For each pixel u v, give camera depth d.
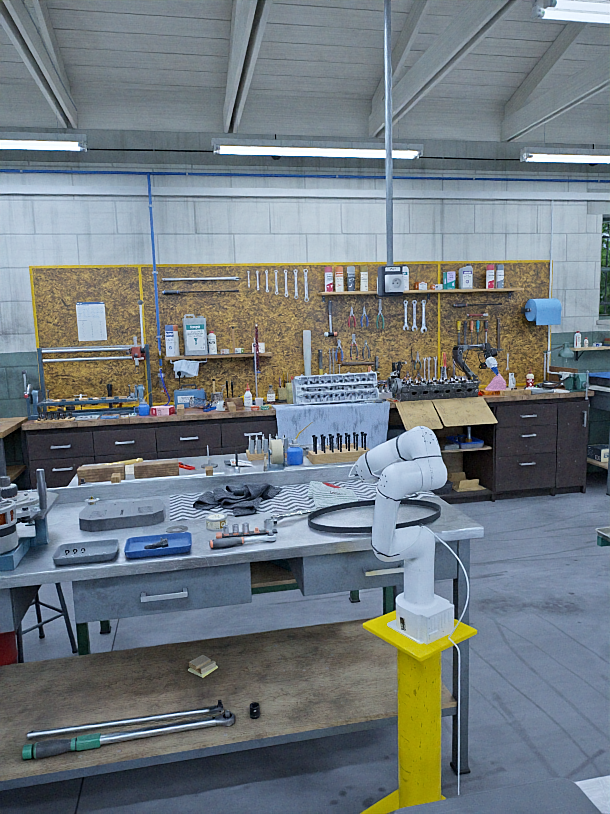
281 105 4.769
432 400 4.633
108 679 2.145
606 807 0.798
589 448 5.409
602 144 5.354
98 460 4.239
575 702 2.344
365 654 2.255
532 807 0.716
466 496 4.869
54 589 3.516
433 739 1.618
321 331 5.032
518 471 4.912
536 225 5.313
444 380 4.780
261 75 4.517
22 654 2.601
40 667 2.235
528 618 3.008
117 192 4.559
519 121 4.867
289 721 1.888
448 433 5.359
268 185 4.812
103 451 4.238
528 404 5.276
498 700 2.371
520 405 4.841
